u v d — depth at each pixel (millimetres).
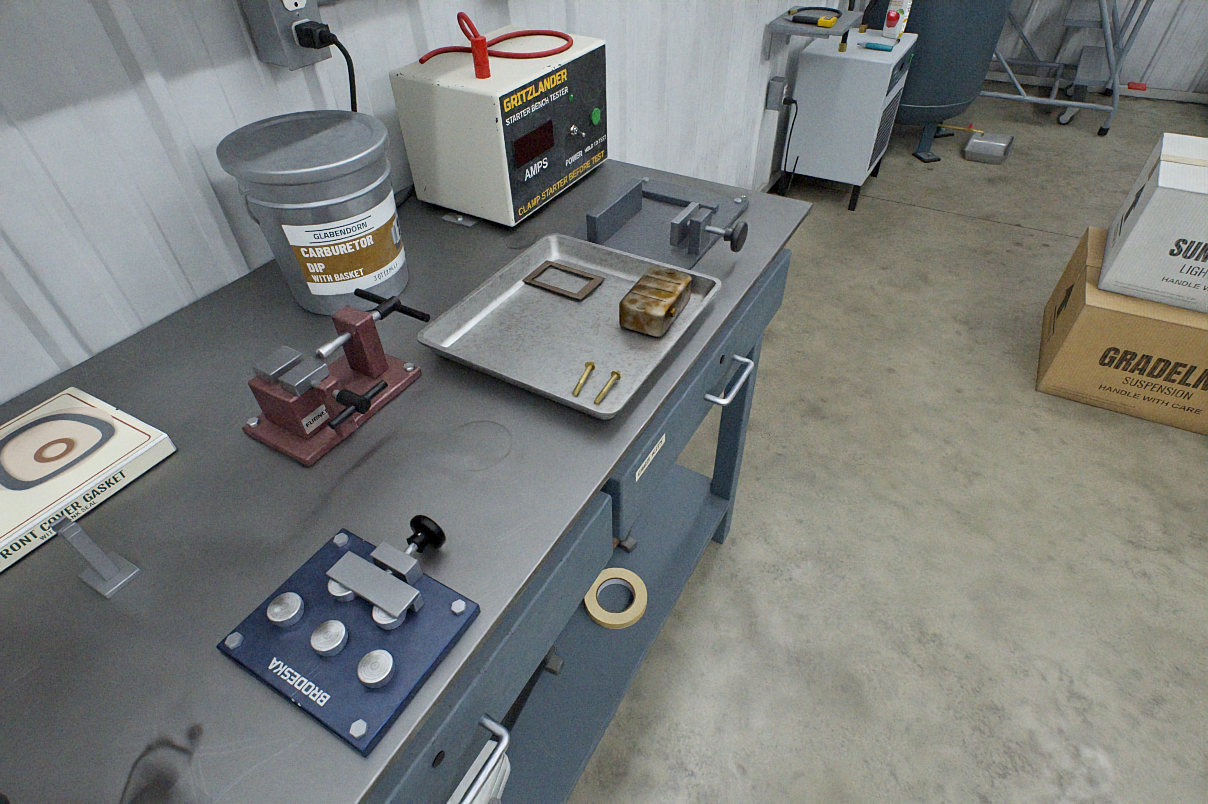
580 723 1204
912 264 2675
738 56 2360
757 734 1357
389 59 1082
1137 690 1419
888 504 1783
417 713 499
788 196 3142
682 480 1622
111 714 505
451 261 982
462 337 841
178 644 544
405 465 683
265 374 671
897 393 2109
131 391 776
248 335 853
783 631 1519
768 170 3103
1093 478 1842
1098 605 1562
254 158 763
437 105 967
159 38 799
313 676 509
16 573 598
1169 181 1745
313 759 477
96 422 701
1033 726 1366
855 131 2812
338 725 482
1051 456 1903
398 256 892
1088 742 1345
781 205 1097
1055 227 2868
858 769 1309
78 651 542
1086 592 1586
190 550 611
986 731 1359
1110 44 3334
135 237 844
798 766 1313
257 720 498
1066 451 1916
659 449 815
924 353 2255
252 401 760
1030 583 1605
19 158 724
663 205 1083
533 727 1201
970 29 2982
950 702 1401
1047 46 4048
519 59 1016
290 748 483
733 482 1538
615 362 799
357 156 760
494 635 601
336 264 826
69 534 541
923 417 2027
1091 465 1876
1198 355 1835
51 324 781
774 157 3169
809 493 1815
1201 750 1335
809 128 2899
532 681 1208
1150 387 1941
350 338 732
